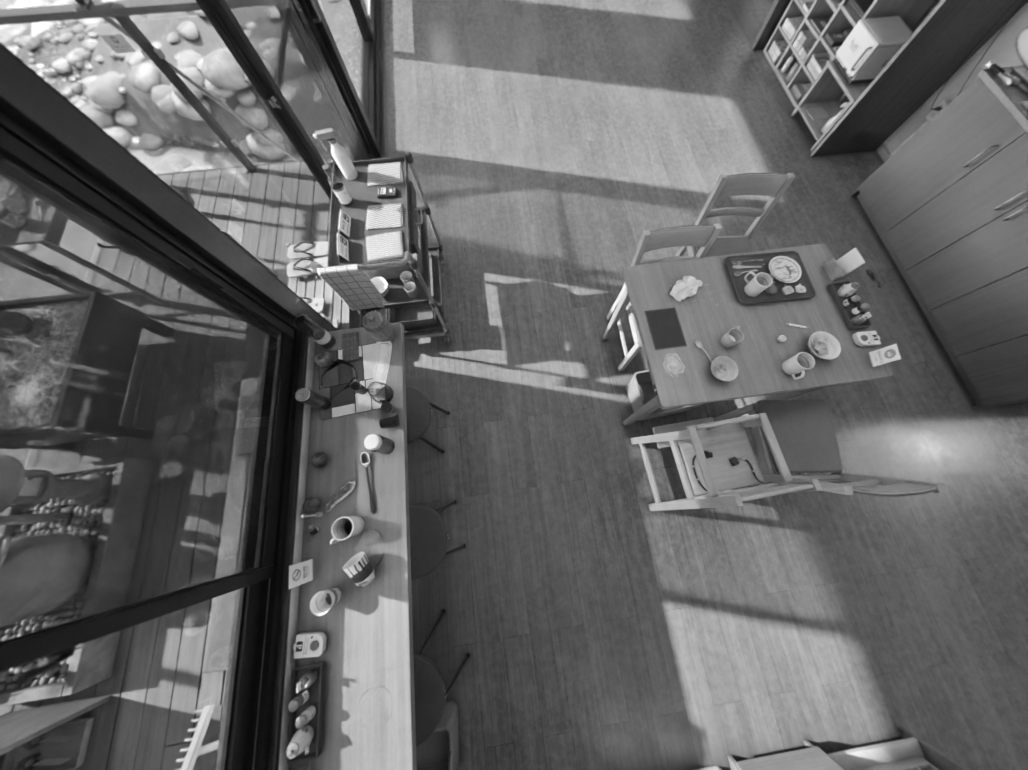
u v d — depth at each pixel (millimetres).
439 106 3047
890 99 2477
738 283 1618
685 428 1824
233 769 932
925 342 2325
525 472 2039
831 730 1658
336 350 1482
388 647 1140
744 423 1579
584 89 3128
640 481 2025
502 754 1623
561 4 3545
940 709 1686
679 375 1475
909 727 1663
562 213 2667
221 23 1277
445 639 1769
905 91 2435
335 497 1280
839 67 2610
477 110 3033
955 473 2049
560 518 1958
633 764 1614
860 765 1549
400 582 1201
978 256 2047
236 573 995
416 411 1685
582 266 2510
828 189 2758
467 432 2114
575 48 3316
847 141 2771
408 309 2197
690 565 1884
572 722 1663
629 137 2935
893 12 2429
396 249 1539
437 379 2224
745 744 1639
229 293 1095
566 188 2748
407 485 1325
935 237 2234
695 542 1921
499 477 2029
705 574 1870
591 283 2463
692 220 2651
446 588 1843
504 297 2423
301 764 1042
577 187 2752
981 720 1673
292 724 1059
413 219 1629
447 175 2787
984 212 1998
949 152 2113
